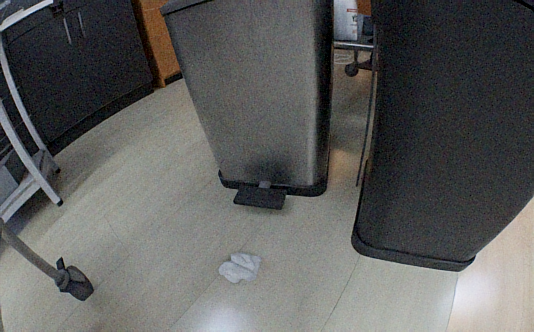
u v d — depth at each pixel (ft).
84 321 0.763
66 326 0.691
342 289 0.937
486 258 0.809
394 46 0.444
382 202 0.779
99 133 3.100
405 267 0.951
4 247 1.101
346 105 2.529
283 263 1.103
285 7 0.711
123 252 1.213
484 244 0.642
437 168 0.560
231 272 1.005
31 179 1.312
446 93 0.413
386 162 0.671
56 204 1.687
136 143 2.473
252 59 0.906
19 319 0.539
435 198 0.633
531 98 0.261
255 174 1.448
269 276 1.051
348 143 1.896
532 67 0.217
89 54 2.717
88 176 2.039
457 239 0.700
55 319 0.701
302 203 1.425
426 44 0.368
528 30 0.171
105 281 1.022
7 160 1.149
